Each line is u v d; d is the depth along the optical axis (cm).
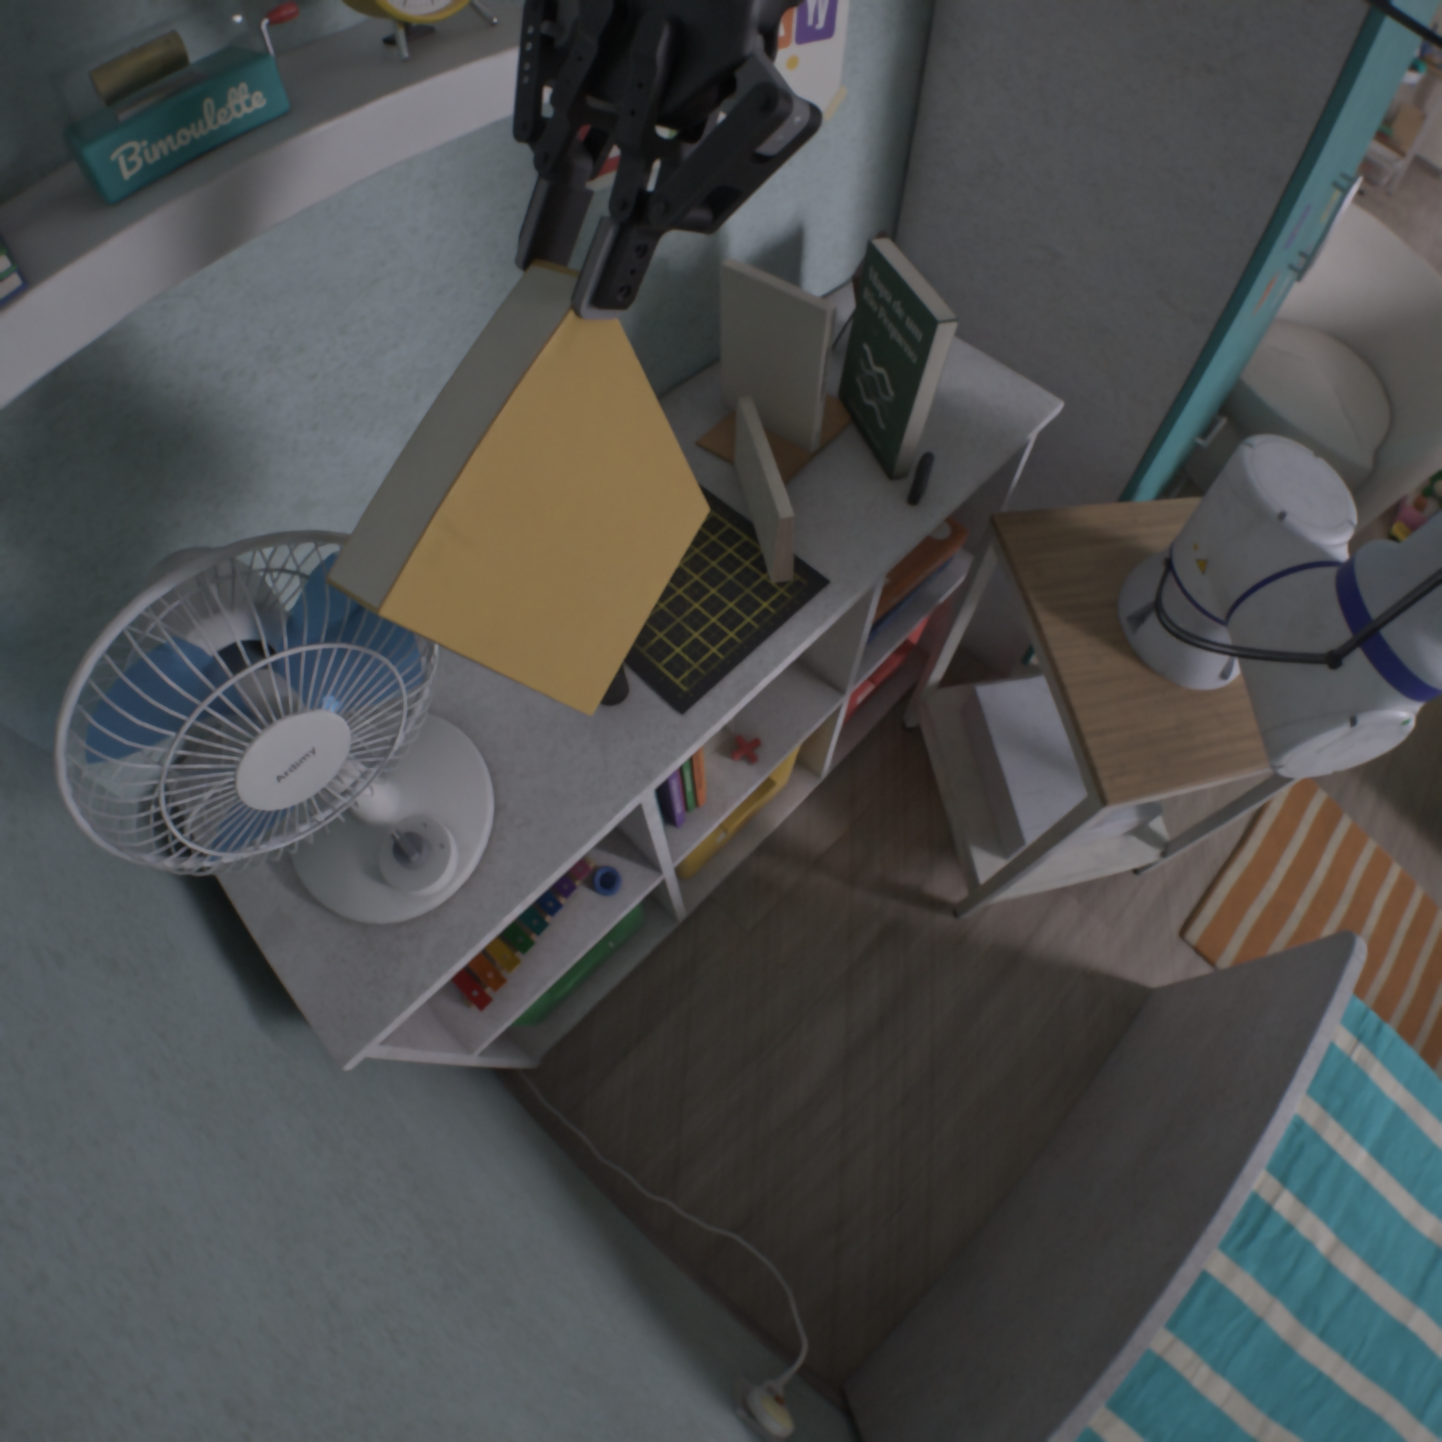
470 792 67.1
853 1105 124.5
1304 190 63.1
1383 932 136.3
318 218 48.2
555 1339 54.8
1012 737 131.2
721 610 78.7
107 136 24.2
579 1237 83.9
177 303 44.0
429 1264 50.1
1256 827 148.3
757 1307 107.6
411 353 63.7
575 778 70.0
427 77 31.4
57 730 30.9
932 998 133.5
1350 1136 75.2
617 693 71.9
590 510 33.4
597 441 31.1
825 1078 126.7
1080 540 99.8
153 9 29.0
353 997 59.7
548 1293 62.5
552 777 70.0
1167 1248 67.5
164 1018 45.7
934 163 94.1
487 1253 60.2
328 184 31.6
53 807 50.8
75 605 51.2
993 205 92.7
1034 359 106.2
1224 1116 78.9
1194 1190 72.2
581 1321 62.2
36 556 45.9
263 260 47.1
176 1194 32.3
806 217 91.6
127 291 27.2
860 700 145.4
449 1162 71.9
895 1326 105.7
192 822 66.4
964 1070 127.2
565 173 24.1
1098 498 114.9
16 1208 21.3
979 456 90.7
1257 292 82.2
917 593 121.0
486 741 71.6
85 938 43.1
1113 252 85.2
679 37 18.8
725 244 84.6
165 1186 32.0
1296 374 160.6
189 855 73.5
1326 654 58.6
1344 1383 59.4
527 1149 99.0
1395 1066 79.0
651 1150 120.3
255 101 28.6
